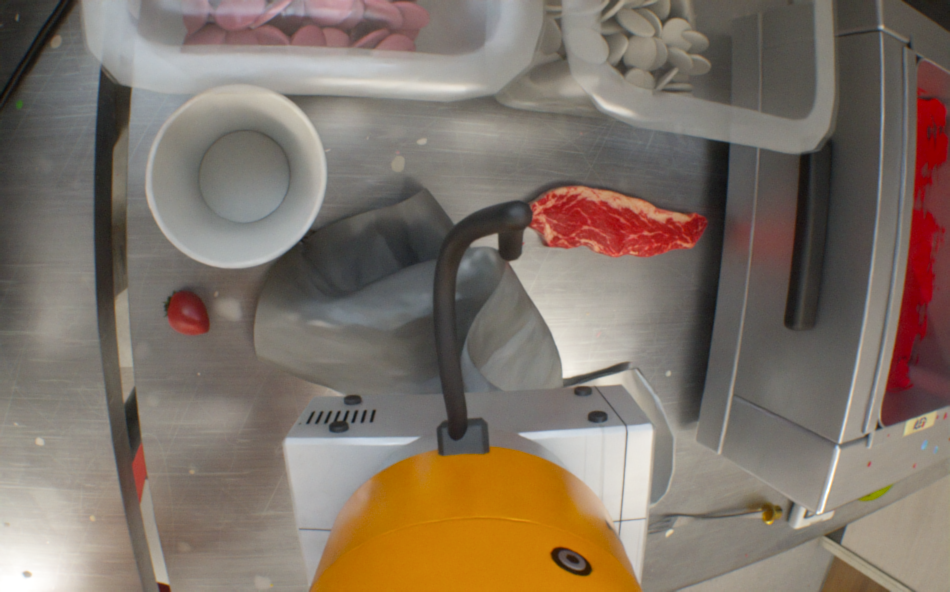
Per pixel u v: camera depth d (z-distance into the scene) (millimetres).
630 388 417
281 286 317
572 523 114
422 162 350
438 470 130
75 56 272
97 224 302
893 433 325
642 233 394
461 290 316
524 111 364
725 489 488
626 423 171
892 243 292
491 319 291
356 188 341
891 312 297
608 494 172
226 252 248
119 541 330
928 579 1521
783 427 354
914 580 1577
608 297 407
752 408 383
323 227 339
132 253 306
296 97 320
